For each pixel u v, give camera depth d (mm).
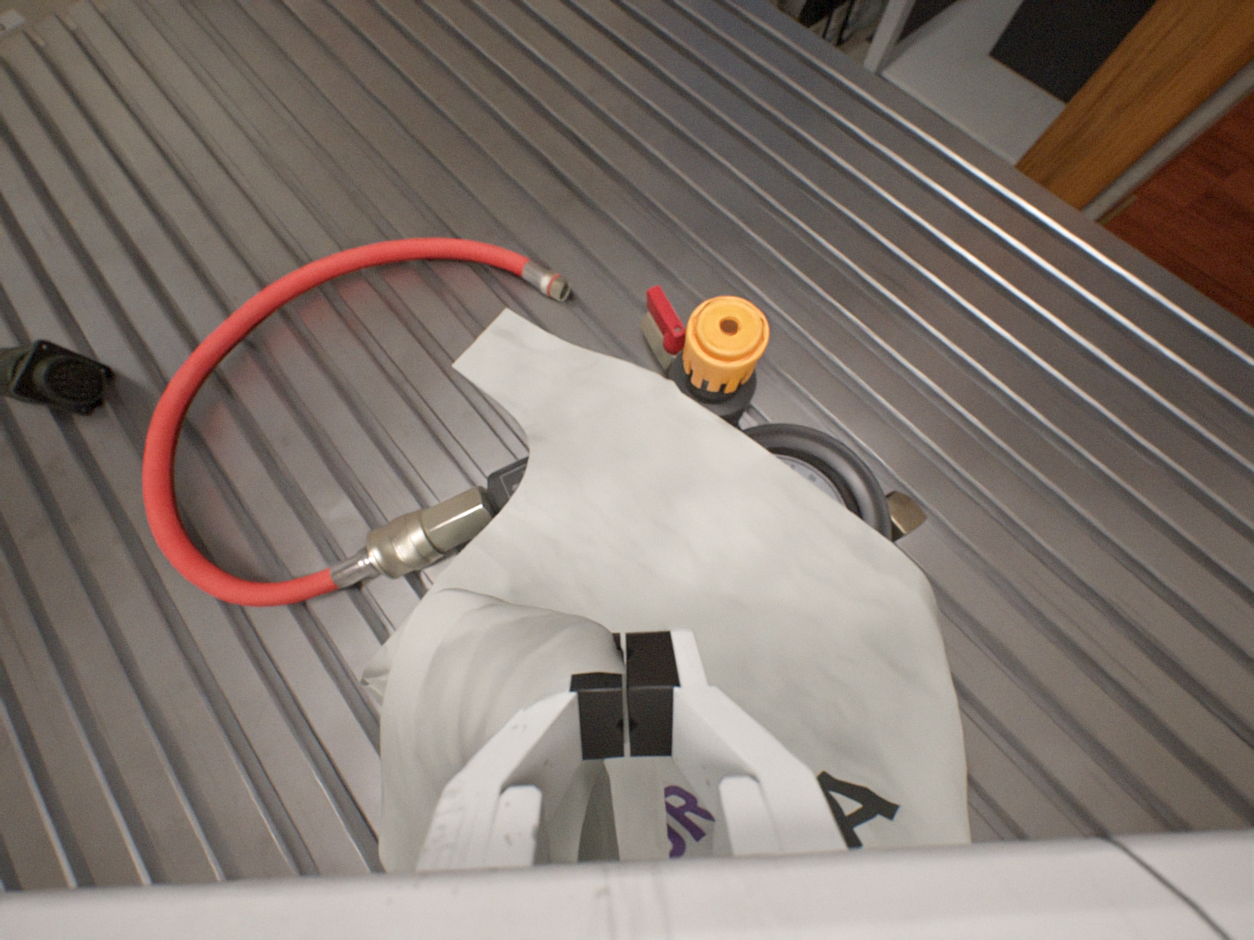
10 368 256
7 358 258
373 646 242
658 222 307
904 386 268
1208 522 241
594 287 296
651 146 325
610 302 292
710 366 178
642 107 346
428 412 290
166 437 264
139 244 321
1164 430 255
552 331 288
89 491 273
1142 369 265
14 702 248
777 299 288
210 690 245
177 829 223
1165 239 510
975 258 289
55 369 263
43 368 257
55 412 290
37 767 237
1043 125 1164
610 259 301
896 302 285
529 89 345
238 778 228
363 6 378
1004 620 232
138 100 360
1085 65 1108
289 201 326
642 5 364
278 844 220
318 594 229
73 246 329
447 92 348
